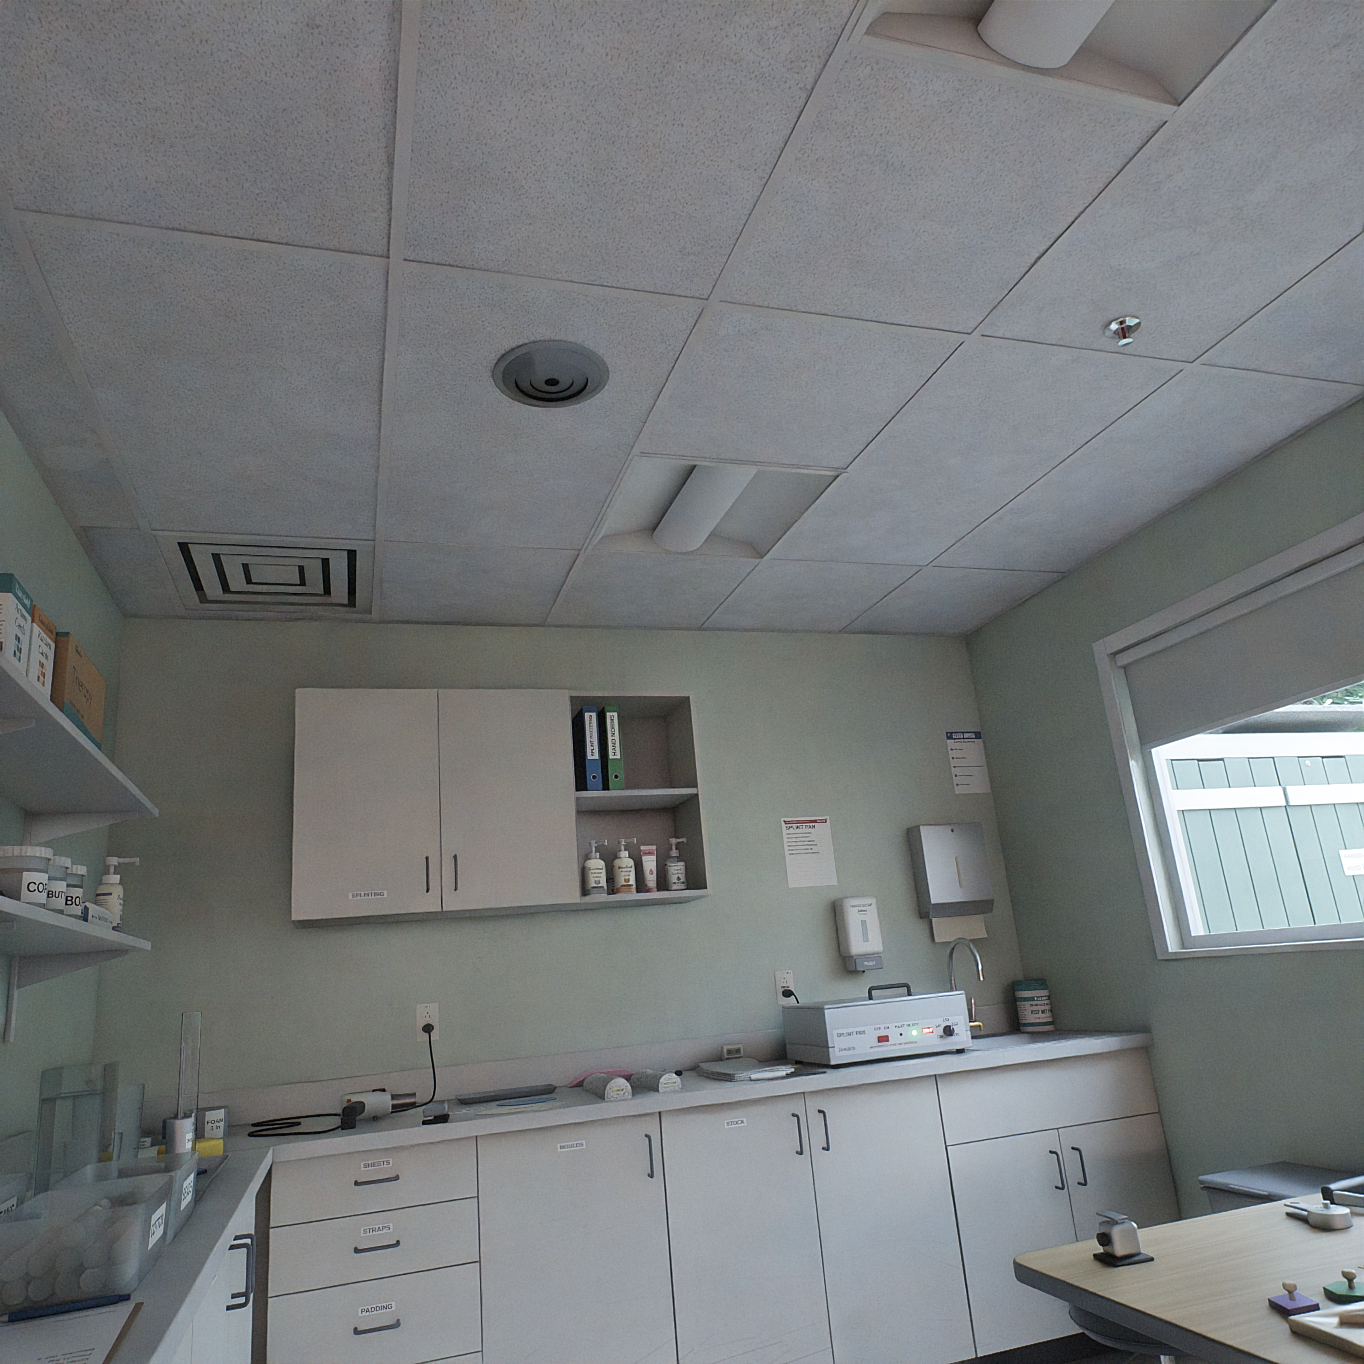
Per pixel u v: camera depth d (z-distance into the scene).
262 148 1.571
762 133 1.625
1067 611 3.698
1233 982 2.995
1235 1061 2.987
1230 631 3.052
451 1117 2.712
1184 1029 3.171
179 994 3.053
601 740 3.463
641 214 1.774
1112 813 3.475
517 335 2.072
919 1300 2.859
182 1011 3.042
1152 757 3.368
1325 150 1.770
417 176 1.649
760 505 3.064
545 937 3.427
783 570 3.437
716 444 2.572
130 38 1.376
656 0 1.388
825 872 3.804
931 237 1.898
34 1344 1.048
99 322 1.926
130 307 1.893
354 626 3.538
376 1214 2.519
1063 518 3.215
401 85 1.477
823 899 3.772
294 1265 2.436
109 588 3.084
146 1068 2.972
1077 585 3.648
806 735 3.950
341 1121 2.654
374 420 2.332
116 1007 2.994
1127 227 1.918
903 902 3.867
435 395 2.254
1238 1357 1.123
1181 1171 3.180
